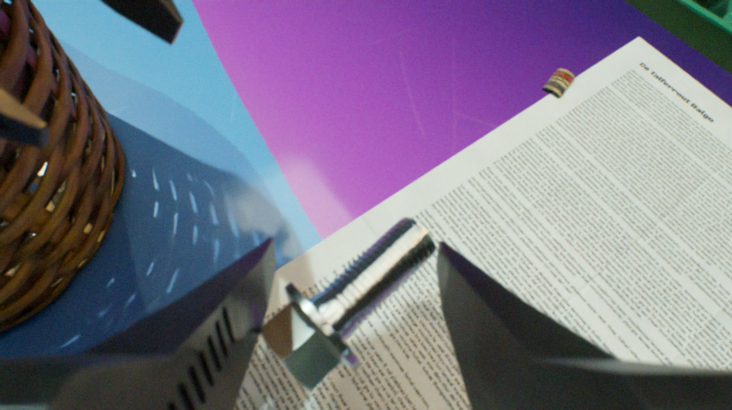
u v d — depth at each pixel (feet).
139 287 0.828
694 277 0.895
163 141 0.978
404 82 1.093
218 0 1.191
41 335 0.780
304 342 0.338
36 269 0.700
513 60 1.147
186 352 0.243
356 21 1.182
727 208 0.974
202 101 1.034
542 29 1.206
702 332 0.844
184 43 1.114
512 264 0.887
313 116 1.031
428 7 1.222
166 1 0.316
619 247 0.917
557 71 1.124
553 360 0.224
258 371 0.771
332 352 0.346
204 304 0.281
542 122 1.057
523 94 1.095
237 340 0.318
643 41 1.203
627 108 1.091
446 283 0.371
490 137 1.028
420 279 0.863
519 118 1.059
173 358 0.229
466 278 0.329
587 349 0.243
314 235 0.894
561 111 1.075
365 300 0.373
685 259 0.912
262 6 1.189
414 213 0.928
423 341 0.809
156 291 0.826
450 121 1.045
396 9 1.212
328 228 0.903
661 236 0.934
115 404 0.185
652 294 0.874
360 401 0.758
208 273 0.847
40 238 0.658
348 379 0.773
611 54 1.174
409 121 1.039
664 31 1.228
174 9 0.320
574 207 0.955
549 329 0.262
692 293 0.879
